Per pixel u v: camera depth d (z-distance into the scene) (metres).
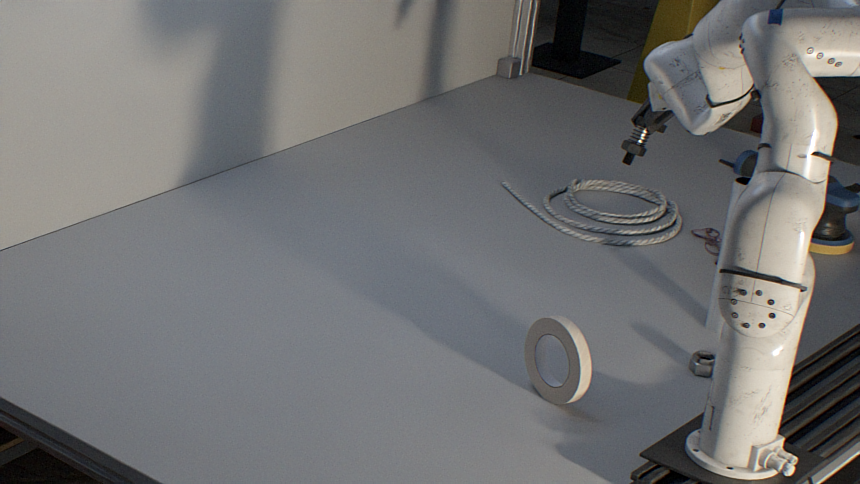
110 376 2.662
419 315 2.875
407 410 2.590
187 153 3.329
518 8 3.946
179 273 2.998
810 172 2.201
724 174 3.473
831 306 2.943
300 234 3.159
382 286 2.971
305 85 3.514
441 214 3.257
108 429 2.519
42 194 3.091
